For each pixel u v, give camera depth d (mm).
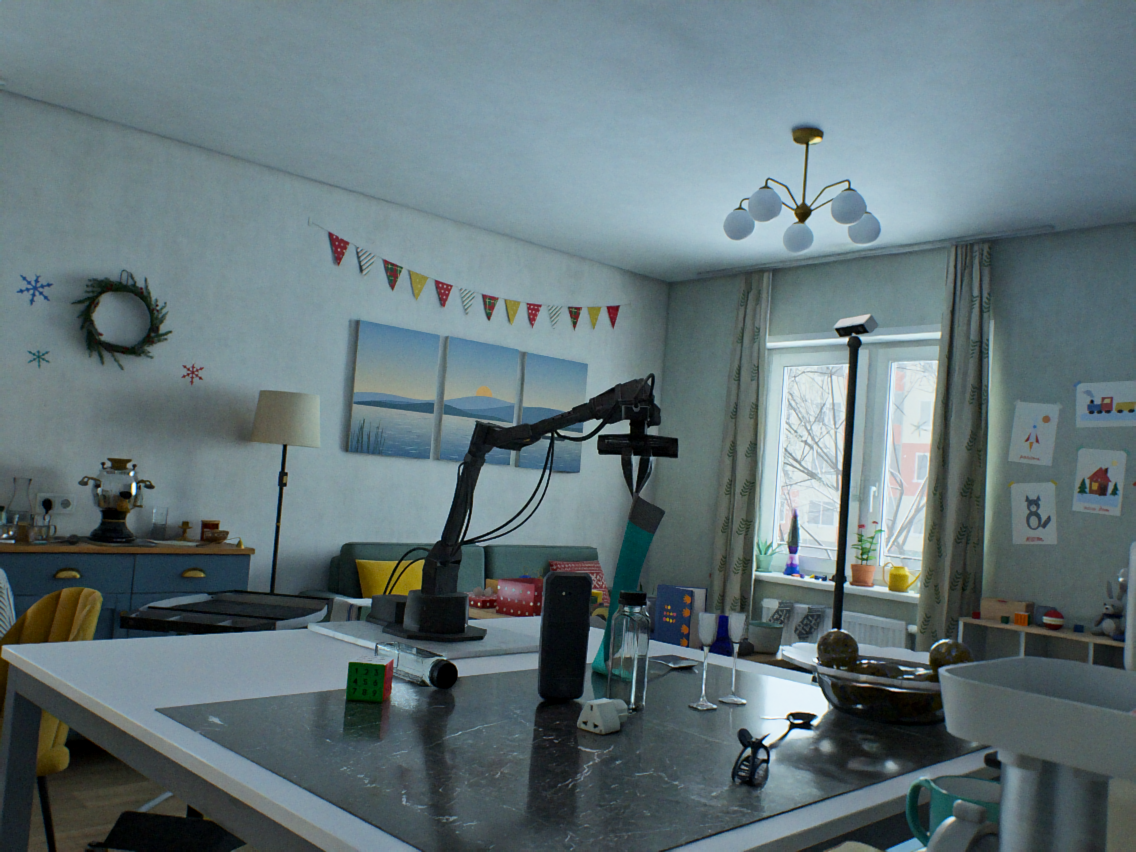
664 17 2964
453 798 1041
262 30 3265
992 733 487
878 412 5685
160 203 4434
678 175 4434
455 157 4419
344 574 4876
